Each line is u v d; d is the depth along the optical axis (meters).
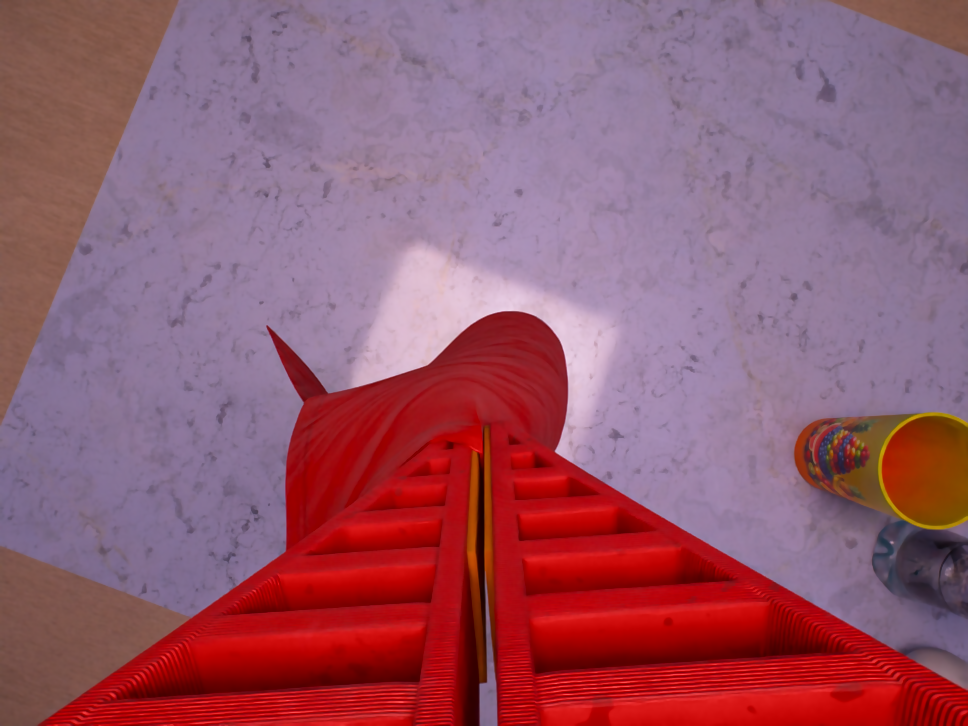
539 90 0.557
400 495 0.088
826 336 0.556
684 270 0.555
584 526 0.078
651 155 0.558
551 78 0.558
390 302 0.546
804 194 0.561
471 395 0.123
